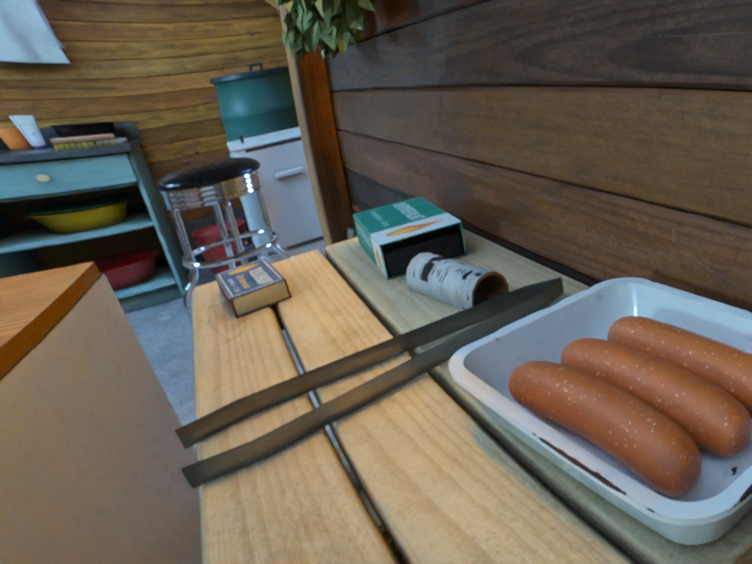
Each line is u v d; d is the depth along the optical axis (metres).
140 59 2.378
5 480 0.360
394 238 0.570
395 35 0.760
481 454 0.314
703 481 0.291
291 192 2.079
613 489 0.237
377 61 0.848
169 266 2.519
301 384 0.362
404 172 0.874
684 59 0.385
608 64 0.441
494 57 0.563
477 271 0.498
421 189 0.832
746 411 0.304
